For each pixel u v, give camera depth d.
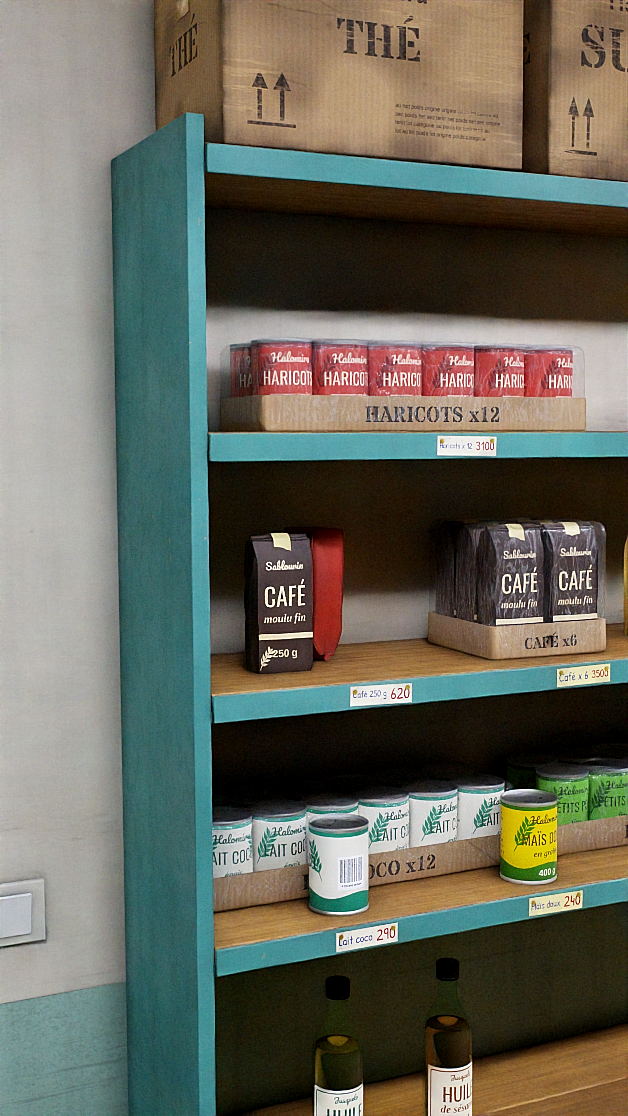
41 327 1.730
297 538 1.714
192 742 1.565
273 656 1.702
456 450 1.672
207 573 1.551
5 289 1.706
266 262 1.854
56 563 1.762
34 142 1.707
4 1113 1.789
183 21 1.632
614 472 2.133
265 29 1.541
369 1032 2.019
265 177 1.540
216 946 1.595
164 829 1.669
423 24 1.618
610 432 1.772
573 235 2.065
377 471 1.953
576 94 1.727
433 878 1.839
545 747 2.118
